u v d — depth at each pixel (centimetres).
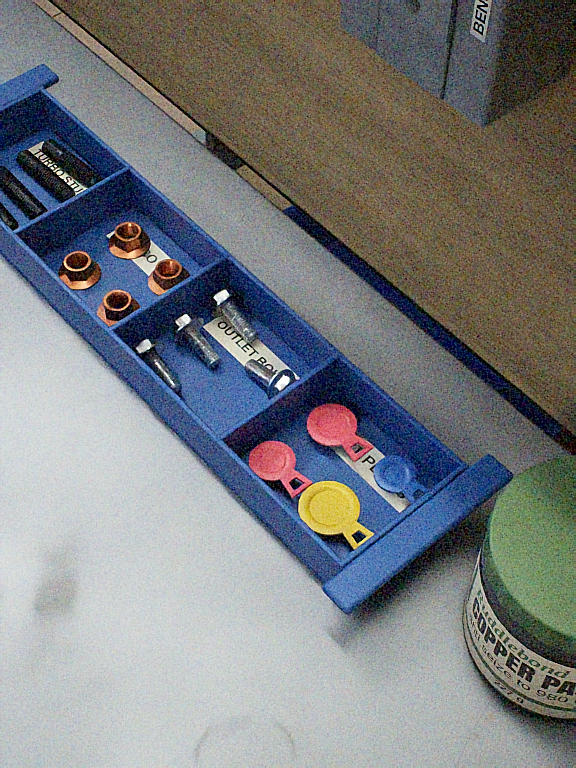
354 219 62.4
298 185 65.0
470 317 59.0
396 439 56.8
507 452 57.3
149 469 56.5
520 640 45.8
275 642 51.6
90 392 59.0
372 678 50.7
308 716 49.7
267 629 51.9
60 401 58.7
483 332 58.9
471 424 58.2
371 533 53.3
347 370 56.8
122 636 51.6
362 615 52.3
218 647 51.4
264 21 59.0
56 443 57.3
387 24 43.2
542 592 44.5
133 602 52.6
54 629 51.8
